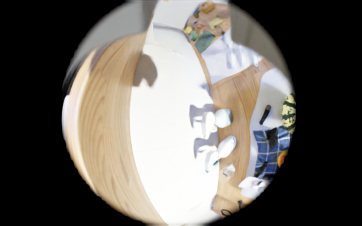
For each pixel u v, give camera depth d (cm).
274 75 7.3
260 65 12.8
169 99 28.8
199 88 38.9
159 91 27.8
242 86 23.5
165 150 22.8
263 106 13.5
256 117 16.2
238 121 26.0
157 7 27.0
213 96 40.5
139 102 23.2
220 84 35.1
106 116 6.1
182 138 26.9
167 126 25.6
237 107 26.7
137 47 16.9
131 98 22.1
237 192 12.4
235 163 22.6
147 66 28.1
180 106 30.2
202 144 30.2
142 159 18.4
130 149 15.5
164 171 19.9
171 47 40.3
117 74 8.5
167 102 28.1
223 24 19.6
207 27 32.1
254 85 17.9
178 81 33.4
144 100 24.2
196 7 29.0
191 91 35.4
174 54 38.5
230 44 22.2
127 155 11.7
